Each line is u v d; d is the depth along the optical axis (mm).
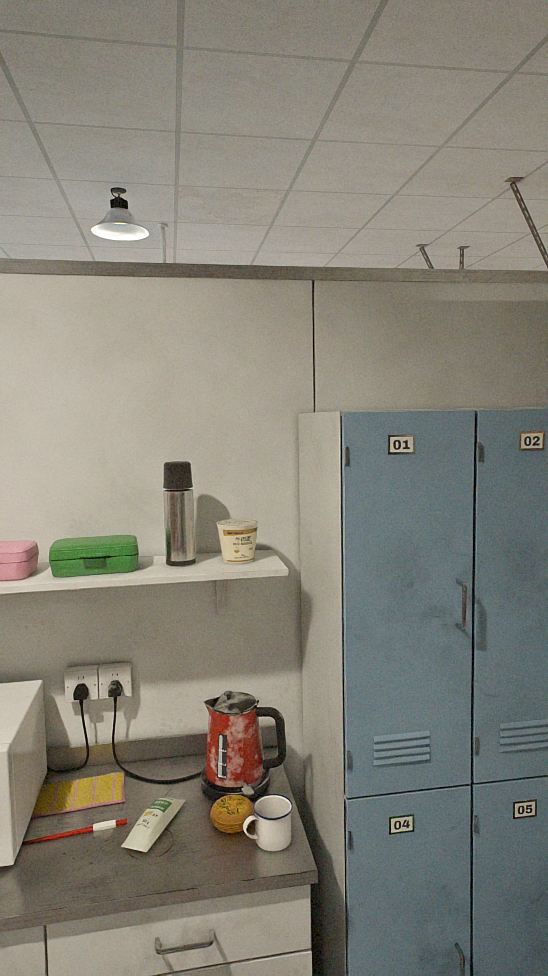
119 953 1270
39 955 1242
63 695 1702
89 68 2230
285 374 1715
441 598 1364
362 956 1418
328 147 2889
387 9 1945
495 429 1345
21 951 1235
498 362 1816
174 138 2771
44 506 1643
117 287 1619
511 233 4305
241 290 1672
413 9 1948
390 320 1749
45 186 3303
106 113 2545
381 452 1307
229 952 1310
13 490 1626
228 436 1706
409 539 1337
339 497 1327
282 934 1326
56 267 1586
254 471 1728
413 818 1404
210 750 1578
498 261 5064
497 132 2785
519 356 1825
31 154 2918
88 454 1648
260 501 1739
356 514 1311
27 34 2039
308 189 3400
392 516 1325
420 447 1320
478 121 2678
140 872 1312
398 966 1436
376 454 1306
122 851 1376
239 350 1687
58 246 4400
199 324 1663
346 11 1949
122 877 1299
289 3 1907
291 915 1326
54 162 3007
